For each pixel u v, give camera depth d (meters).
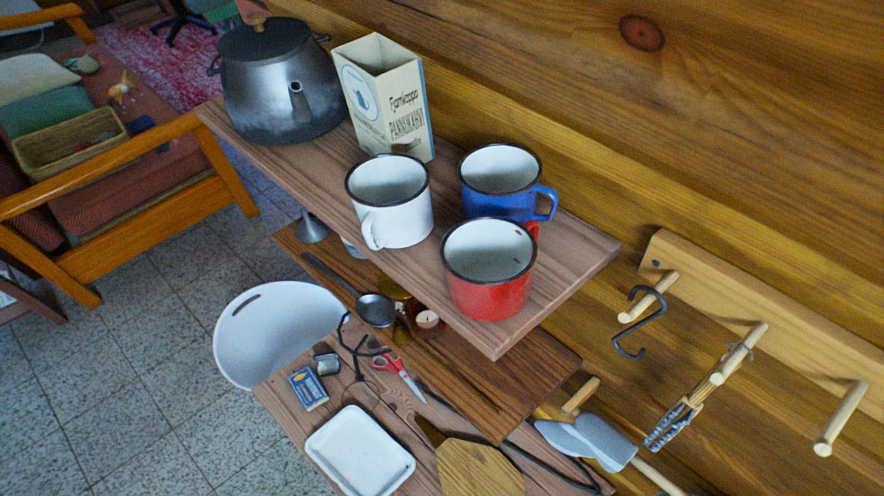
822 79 0.318
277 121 0.673
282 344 1.935
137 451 1.745
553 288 0.532
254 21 0.627
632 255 0.575
